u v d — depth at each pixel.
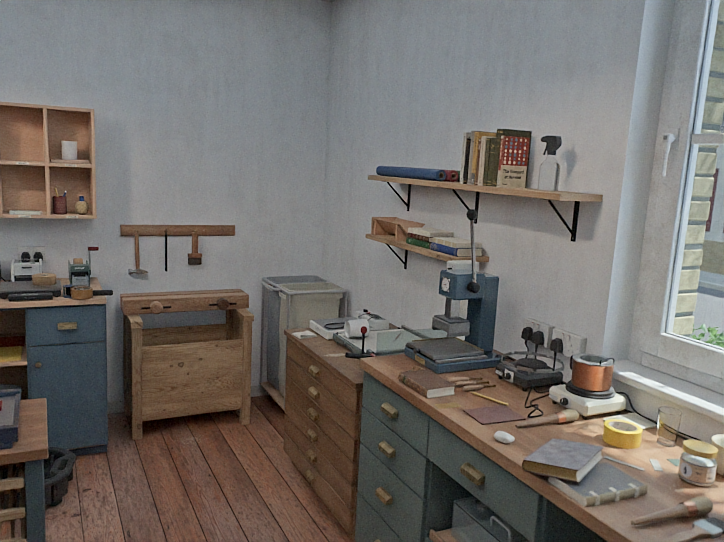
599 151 2.343
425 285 3.434
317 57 4.428
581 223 2.430
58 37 3.743
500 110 2.835
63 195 3.770
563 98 2.495
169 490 3.317
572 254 2.476
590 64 2.370
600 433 2.034
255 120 4.319
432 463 2.257
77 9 3.760
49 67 3.749
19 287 3.435
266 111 4.340
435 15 3.272
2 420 2.084
